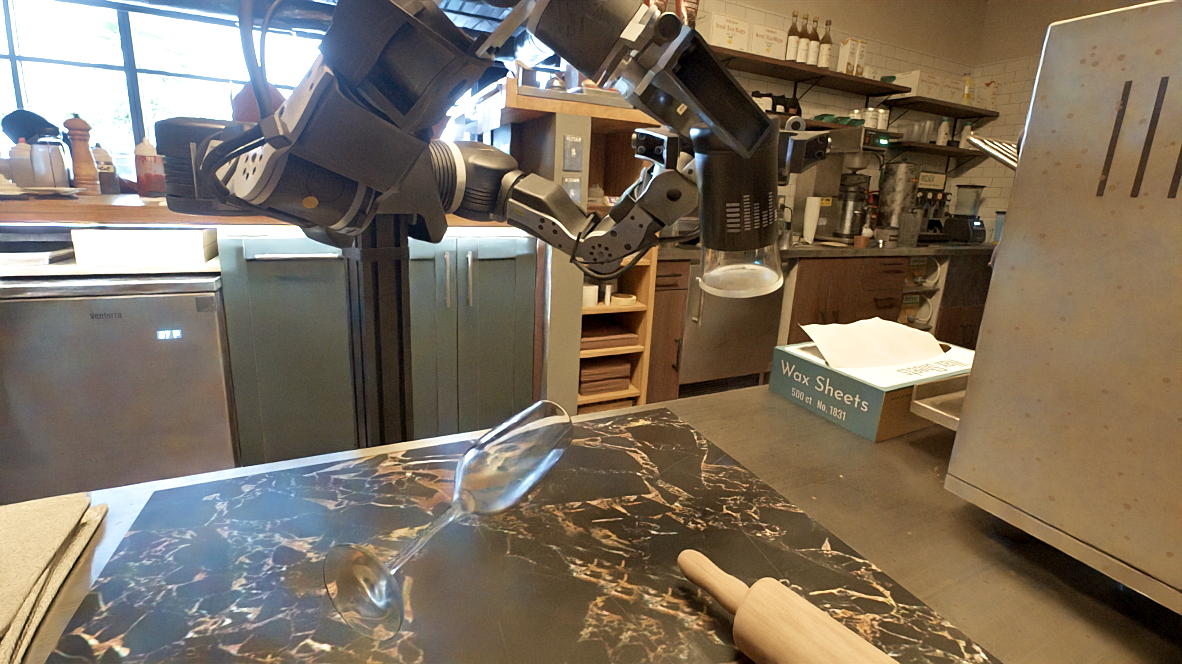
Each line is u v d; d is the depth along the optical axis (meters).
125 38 5.443
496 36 0.307
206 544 0.334
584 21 0.289
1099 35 0.310
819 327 0.651
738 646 0.264
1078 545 0.331
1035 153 0.343
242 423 1.454
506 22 0.303
